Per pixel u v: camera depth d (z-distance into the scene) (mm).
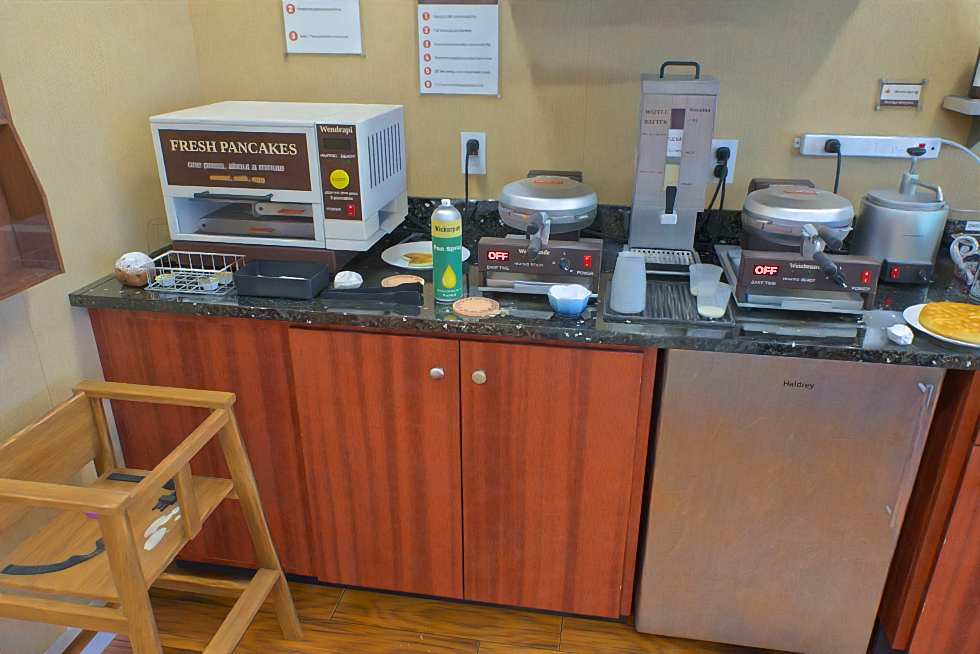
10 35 1423
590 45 1868
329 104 1884
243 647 1814
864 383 1455
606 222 2023
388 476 1713
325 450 1713
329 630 1866
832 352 1386
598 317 1511
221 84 2068
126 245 1809
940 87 1777
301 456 1756
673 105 1601
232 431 1532
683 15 1806
